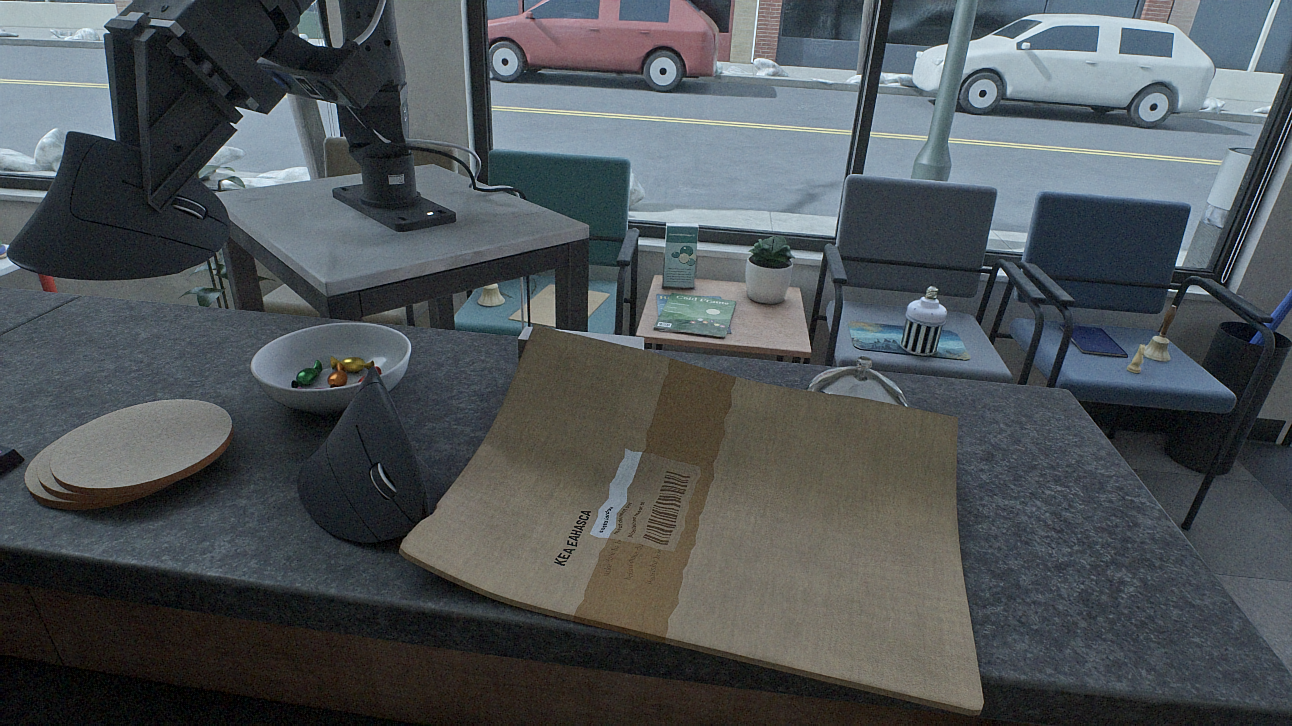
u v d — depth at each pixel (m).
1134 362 2.012
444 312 1.176
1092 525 0.450
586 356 0.508
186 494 0.435
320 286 0.678
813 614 0.370
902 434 0.472
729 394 0.498
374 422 0.412
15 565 0.392
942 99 4.135
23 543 0.390
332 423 0.512
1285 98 2.160
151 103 0.431
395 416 0.410
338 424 0.431
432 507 0.418
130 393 0.533
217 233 0.486
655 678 0.602
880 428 0.475
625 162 2.330
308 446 0.486
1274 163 2.184
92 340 0.605
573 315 0.893
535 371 0.504
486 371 0.590
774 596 0.380
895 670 0.341
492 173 2.369
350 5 0.737
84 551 0.388
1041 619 0.378
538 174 2.358
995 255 2.474
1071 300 1.931
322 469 0.425
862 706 0.589
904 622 0.367
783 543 0.416
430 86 2.385
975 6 3.905
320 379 0.550
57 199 0.436
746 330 2.150
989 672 0.347
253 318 0.657
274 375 0.534
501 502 0.430
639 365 0.504
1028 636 0.368
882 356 2.034
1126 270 2.259
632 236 2.228
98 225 0.439
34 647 0.693
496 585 0.374
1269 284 2.345
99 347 0.594
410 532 0.386
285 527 0.414
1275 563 2.018
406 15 2.292
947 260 2.309
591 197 2.368
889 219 2.293
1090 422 0.562
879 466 0.461
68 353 0.583
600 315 2.192
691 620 0.363
